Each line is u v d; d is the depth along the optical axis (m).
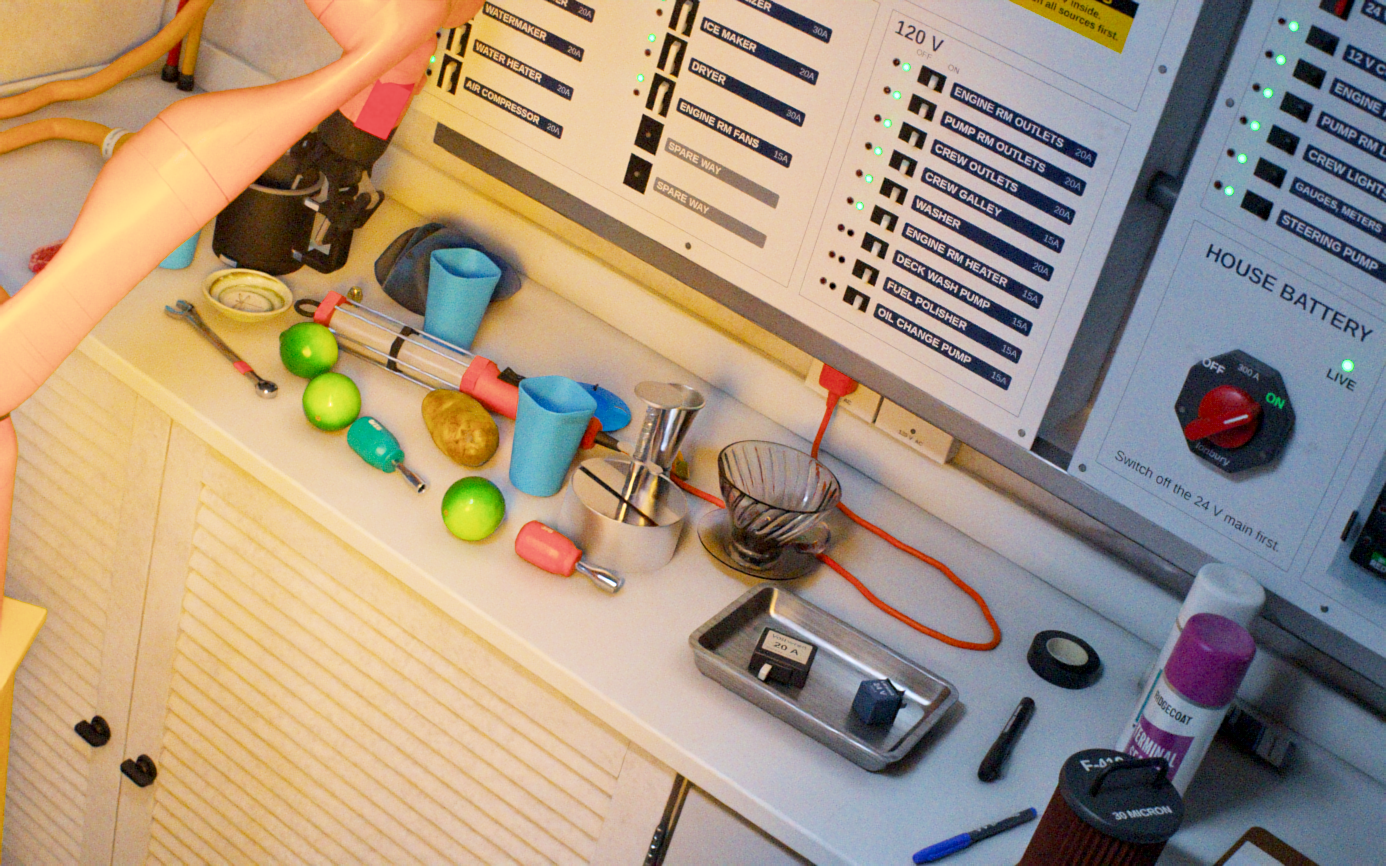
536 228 2.254
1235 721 1.843
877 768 1.657
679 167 1.969
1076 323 1.775
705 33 1.908
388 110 1.942
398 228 2.300
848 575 1.911
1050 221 1.762
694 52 1.921
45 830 2.252
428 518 1.810
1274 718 1.905
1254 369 1.667
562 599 1.760
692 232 1.982
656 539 1.814
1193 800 1.753
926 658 1.836
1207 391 1.698
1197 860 1.677
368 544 1.765
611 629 1.741
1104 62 1.689
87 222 1.483
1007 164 1.770
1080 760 1.537
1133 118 1.689
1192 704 1.610
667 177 1.980
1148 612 1.954
